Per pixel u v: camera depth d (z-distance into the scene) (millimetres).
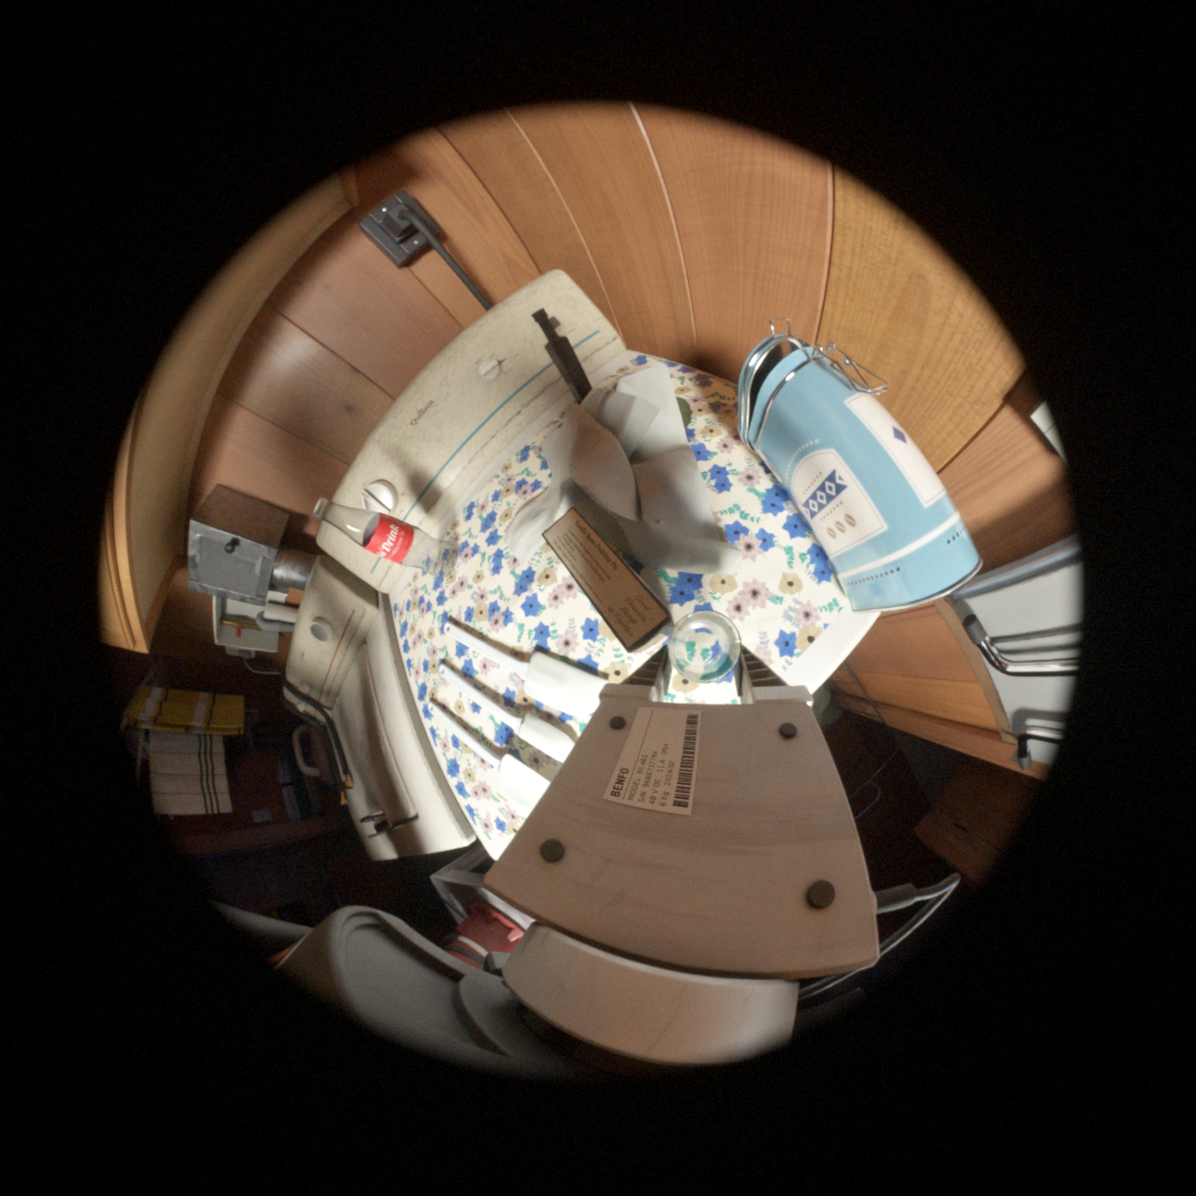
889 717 389
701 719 81
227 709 249
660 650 162
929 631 209
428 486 362
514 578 302
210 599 248
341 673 479
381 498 326
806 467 127
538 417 369
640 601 145
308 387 229
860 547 109
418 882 1311
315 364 209
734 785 52
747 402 144
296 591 484
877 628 348
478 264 238
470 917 252
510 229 193
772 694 87
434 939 532
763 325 174
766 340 104
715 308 199
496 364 278
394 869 1354
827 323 112
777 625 181
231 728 232
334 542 340
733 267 127
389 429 291
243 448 189
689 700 197
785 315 141
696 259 143
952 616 146
